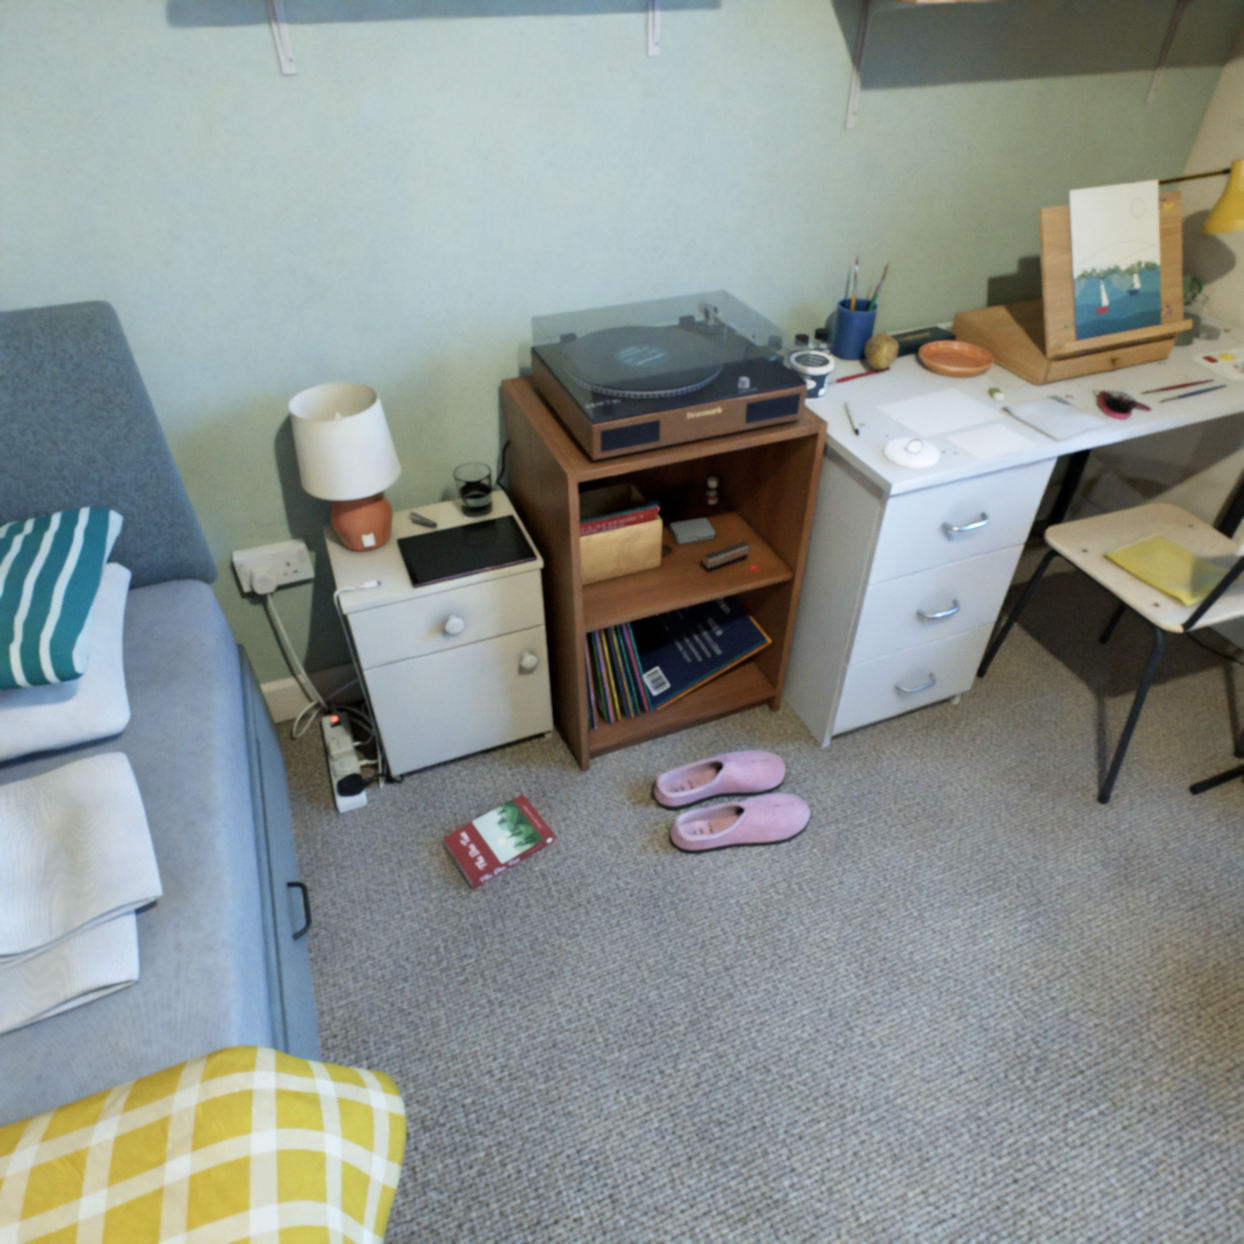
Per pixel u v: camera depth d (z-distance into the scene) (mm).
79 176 1282
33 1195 762
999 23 1691
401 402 1691
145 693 1341
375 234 1488
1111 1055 1445
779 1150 1333
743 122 1615
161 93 1260
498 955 1583
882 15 1594
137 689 1348
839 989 1534
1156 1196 1285
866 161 1761
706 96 1561
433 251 1542
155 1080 857
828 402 1727
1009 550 1757
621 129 1539
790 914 1649
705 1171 1310
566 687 1859
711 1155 1327
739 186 1689
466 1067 1429
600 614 1688
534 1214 1267
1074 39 1775
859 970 1561
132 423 1402
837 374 1834
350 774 1847
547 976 1552
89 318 1289
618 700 1964
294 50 1290
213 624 1490
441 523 1741
